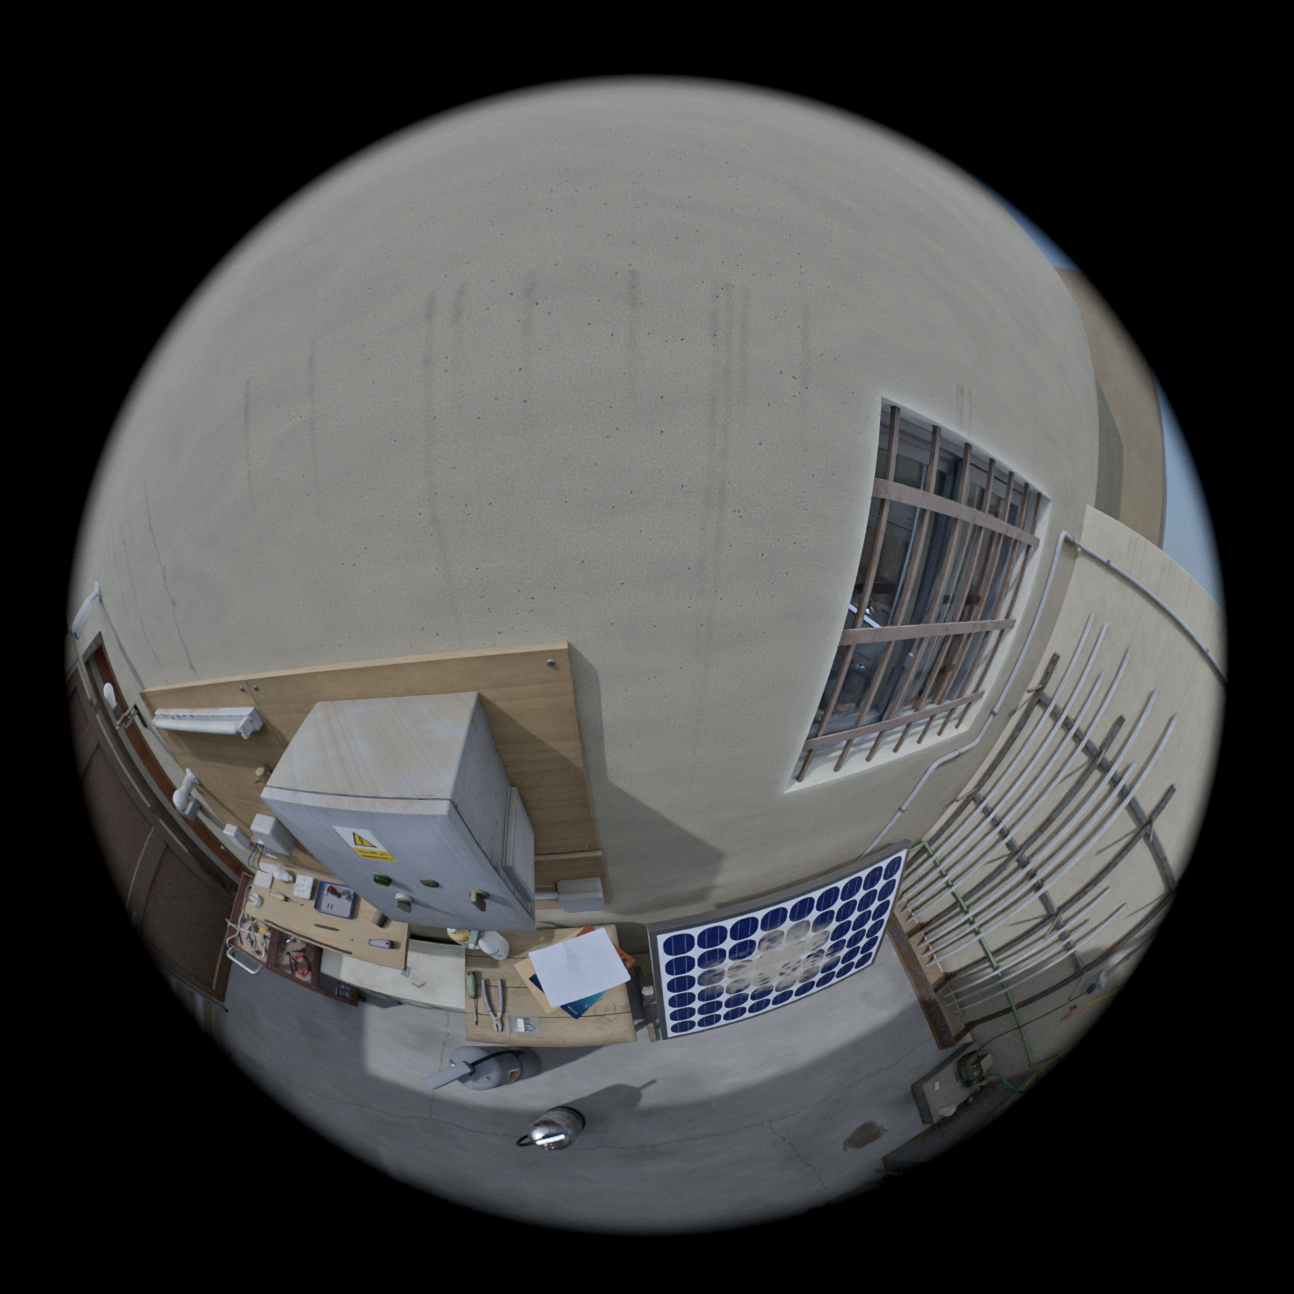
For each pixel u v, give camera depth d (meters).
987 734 0.993
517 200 0.144
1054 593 0.669
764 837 0.877
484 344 0.259
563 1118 0.506
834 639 0.549
